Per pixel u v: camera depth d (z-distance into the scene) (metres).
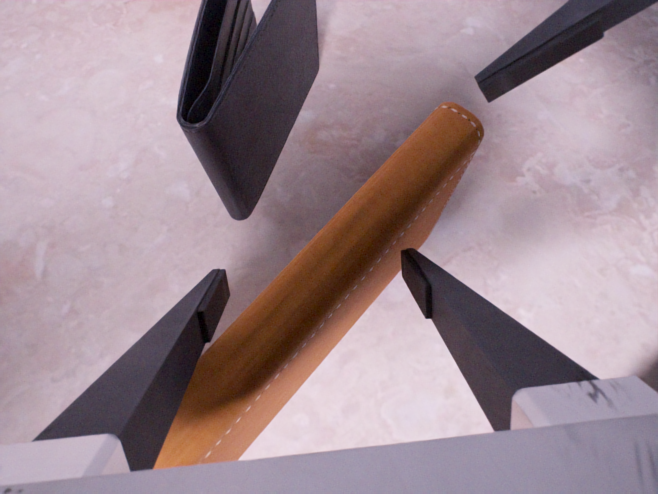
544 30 0.111
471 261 0.221
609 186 0.234
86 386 0.203
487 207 0.231
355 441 0.192
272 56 0.189
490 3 0.282
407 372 0.202
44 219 0.234
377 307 0.213
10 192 0.240
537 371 0.073
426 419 0.195
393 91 0.259
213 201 0.235
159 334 0.102
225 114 0.164
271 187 0.238
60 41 0.278
